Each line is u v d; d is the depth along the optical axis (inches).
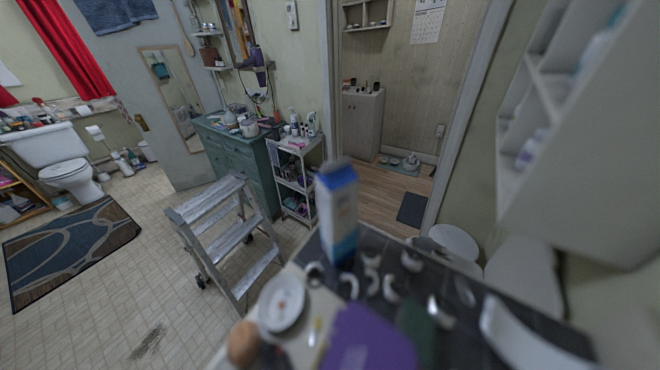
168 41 77.89
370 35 91.96
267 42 60.97
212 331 53.29
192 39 80.17
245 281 49.62
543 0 28.91
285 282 20.10
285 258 56.73
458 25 73.84
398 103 97.32
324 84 54.23
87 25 69.64
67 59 103.57
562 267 21.64
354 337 12.25
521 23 30.66
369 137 99.86
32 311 64.09
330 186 16.33
